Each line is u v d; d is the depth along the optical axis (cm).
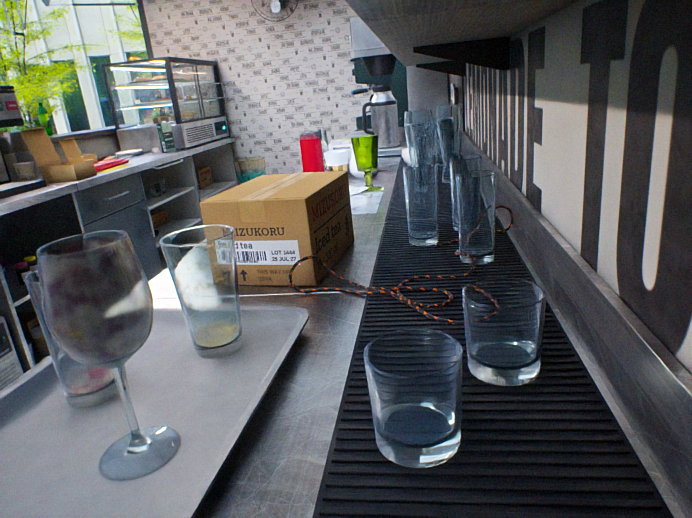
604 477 38.1
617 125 46.7
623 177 45.9
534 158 82.2
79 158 309.1
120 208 284.7
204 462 44.0
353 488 39.7
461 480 39.4
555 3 55.6
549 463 39.9
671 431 36.0
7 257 260.3
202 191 426.5
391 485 39.3
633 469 38.8
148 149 371.7
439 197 134.5
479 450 42.1
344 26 412.2
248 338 66.0
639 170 42.5
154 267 317.1
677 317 37.2
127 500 40.5
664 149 37.9
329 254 89.0
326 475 41.4
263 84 435.7
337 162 178.5
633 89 42.8
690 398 33.1
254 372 57.7
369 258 93.5
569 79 60.9
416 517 36.3
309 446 45.3
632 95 43.1
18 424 52.2
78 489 42.3
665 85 37.2
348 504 38.2
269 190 86.6
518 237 92.3
